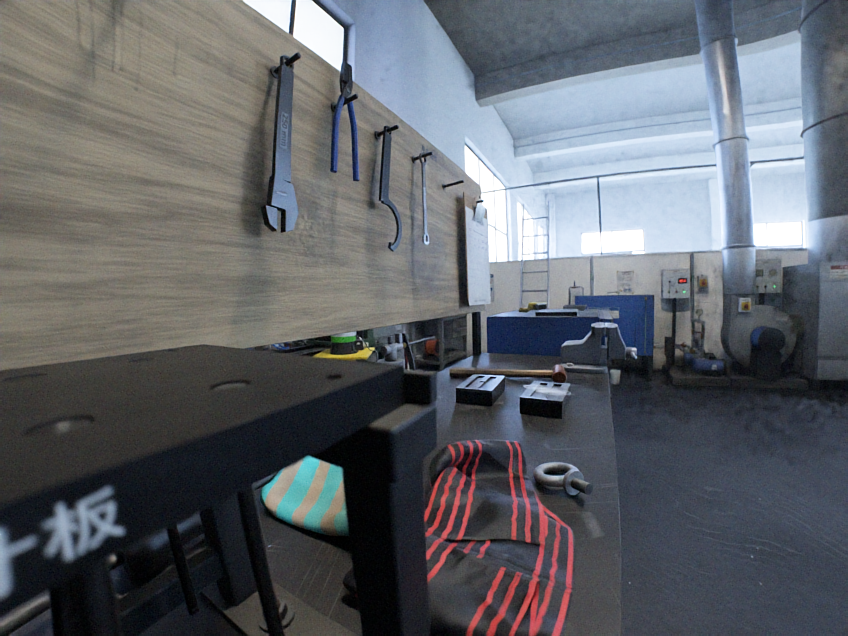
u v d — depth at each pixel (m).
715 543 1.063
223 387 0.095
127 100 0.246
